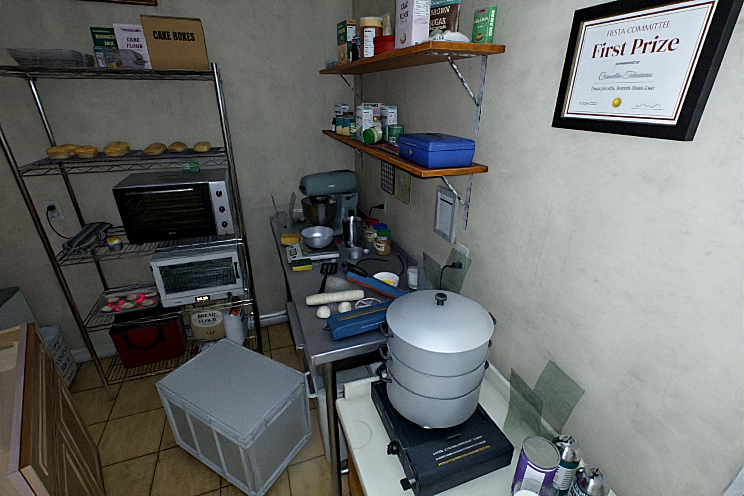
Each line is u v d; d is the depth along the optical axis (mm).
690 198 621
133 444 1815
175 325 2127
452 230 1348
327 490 1610
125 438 1846
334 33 2118
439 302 910
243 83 2060
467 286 1340
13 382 1224
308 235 1865
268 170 2303
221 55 1969
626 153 715
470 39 1122
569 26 793
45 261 2073
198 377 1676
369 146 1506
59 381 1380
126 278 2267
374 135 1575
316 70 2165
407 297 977
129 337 2022
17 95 1746
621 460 823
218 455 1610
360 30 1519
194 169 2018
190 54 1605
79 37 1740
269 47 2033
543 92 886
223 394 1583
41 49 1710
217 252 2003
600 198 781
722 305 599
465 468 866
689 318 649
